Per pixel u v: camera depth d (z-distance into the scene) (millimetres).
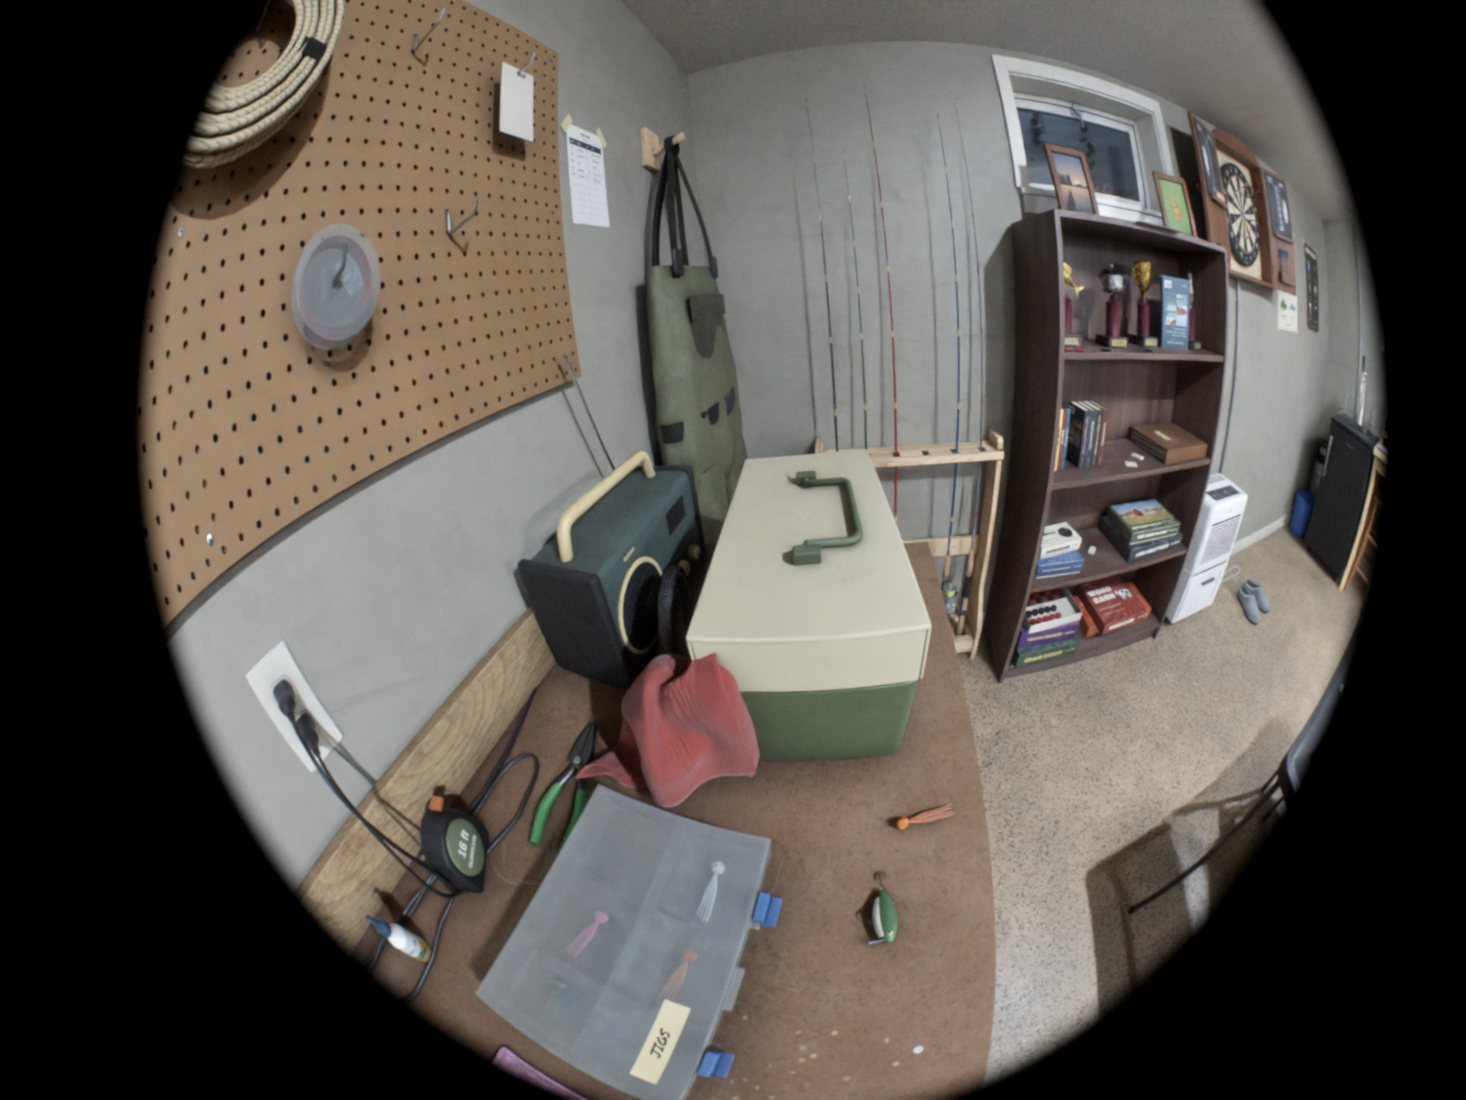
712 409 930
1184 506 890
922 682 398
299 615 141
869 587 315
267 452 125
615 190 745
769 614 303
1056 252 777
